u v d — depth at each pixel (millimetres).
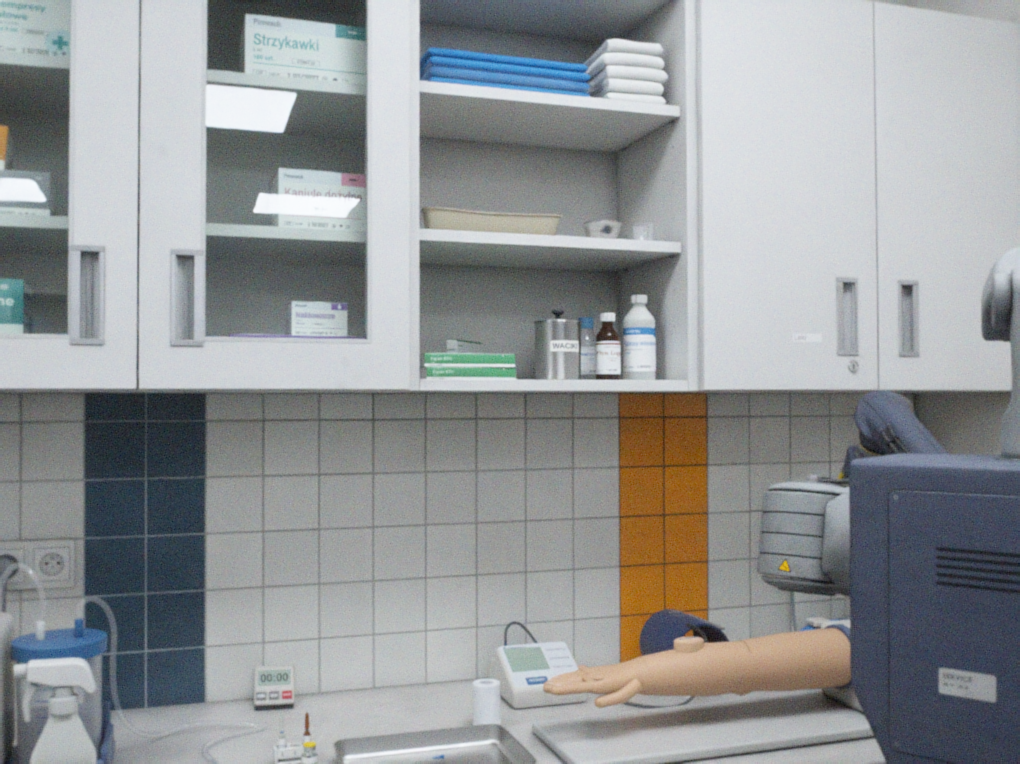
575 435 1965
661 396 2024
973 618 903
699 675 1525
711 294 1698
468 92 1615
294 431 1797
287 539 1790
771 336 1732
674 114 1729
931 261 1841
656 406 2020
